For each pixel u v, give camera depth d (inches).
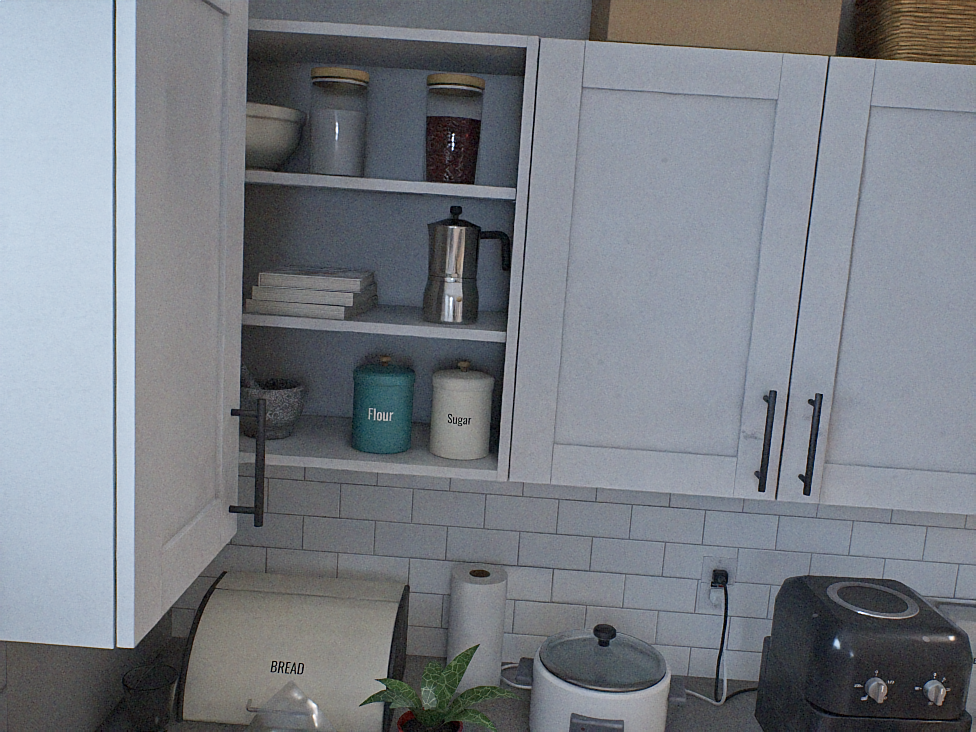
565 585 75.75
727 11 56.51
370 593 71.29
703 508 74.33
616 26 56.63
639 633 76.23
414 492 74.86
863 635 58.56
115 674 66.60
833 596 63.24
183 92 37.58
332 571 76.18
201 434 42.79
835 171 57.39
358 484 74.90
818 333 59.05
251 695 64.94
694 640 76.18
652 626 76.09
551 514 74.80
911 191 57.75
